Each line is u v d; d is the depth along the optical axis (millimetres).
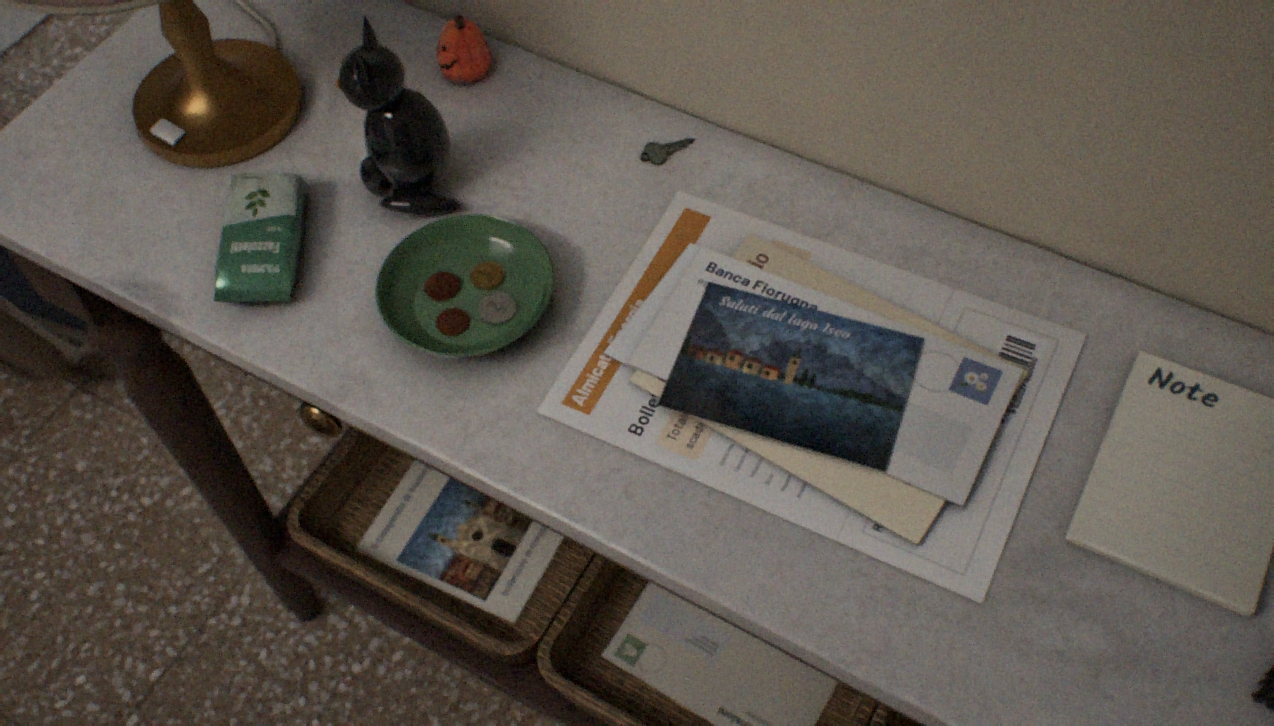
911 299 851
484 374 831
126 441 1780
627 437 799
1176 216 799
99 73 1004
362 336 852
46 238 911
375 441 1486
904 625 724
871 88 849
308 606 1580
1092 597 730
